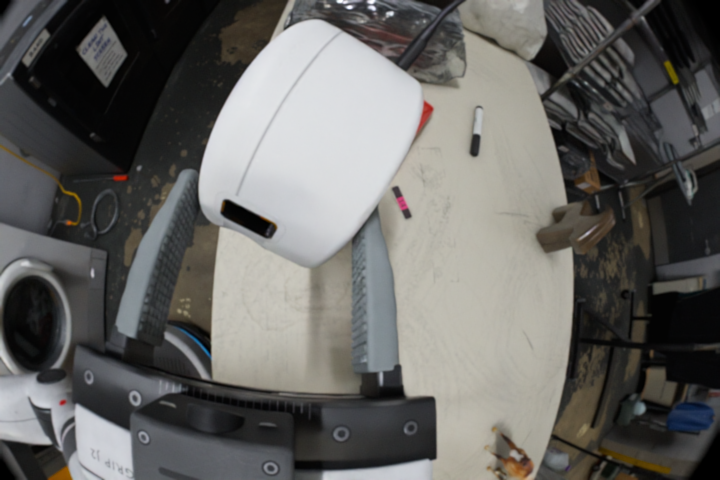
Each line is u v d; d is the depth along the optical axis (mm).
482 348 395
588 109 731
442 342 386
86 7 270
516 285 426
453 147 455
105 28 446
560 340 426
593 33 361
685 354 343
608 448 1024
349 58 78
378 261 94
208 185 83
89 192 955
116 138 850
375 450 51
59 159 693
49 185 812
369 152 82
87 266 757
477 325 400
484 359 392
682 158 484
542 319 425
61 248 579
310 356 353
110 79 630
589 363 1264
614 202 1616
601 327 1337
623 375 1335
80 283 700
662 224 1570
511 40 518
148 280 69
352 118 78
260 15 1334
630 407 1074
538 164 494
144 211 1011
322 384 348
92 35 396
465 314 400
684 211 1163
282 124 73
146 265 71
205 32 1248
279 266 370
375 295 87
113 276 923
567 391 1194
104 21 416
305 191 84
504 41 533
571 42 481
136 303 64
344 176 83
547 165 500
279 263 371
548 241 421
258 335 347
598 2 362
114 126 769
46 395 77
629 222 1647
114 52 577
